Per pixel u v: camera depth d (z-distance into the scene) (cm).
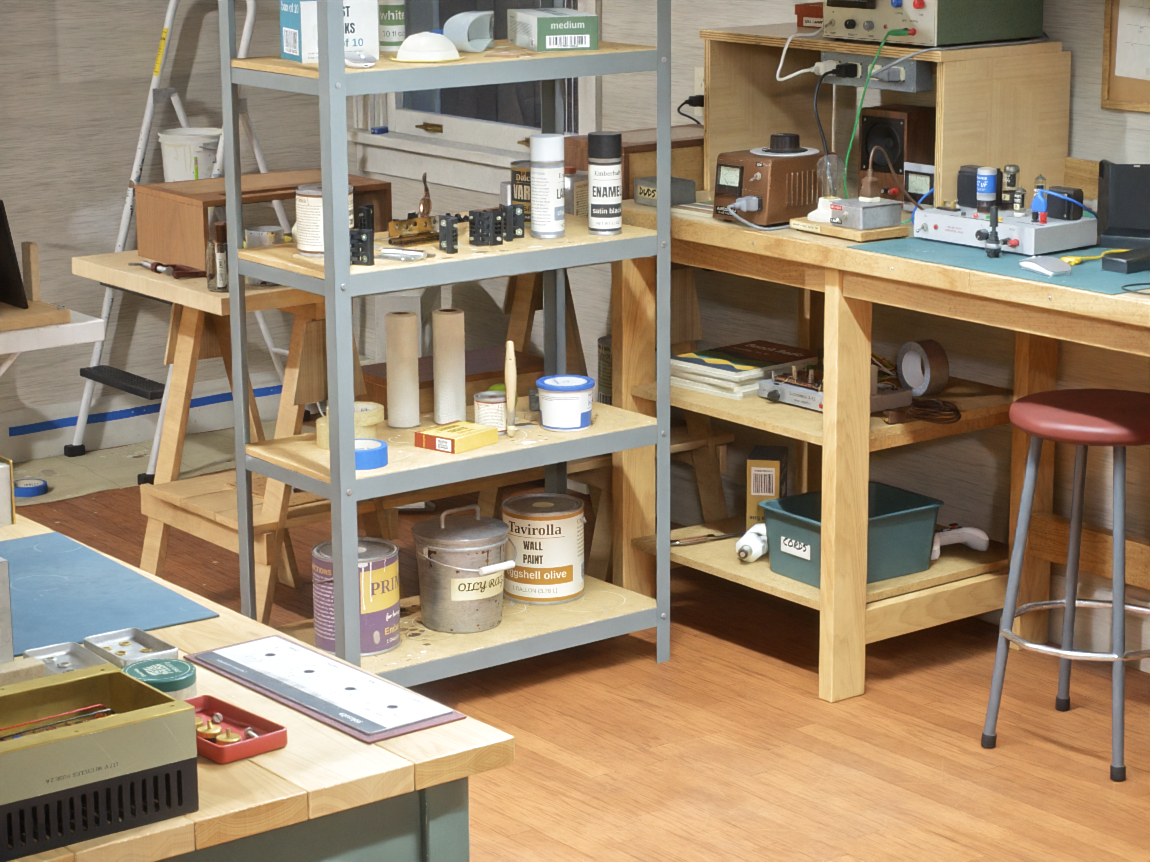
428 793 271.8
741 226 513.1
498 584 520.0
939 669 532.7
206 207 531.1
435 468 494.7
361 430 504.8
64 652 298.7
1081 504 492.9
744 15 599.4
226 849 258.9
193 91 721.9
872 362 557.2
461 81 482.7
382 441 497.1
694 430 602.1
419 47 484.0
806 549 522.9
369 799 262.2
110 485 682.3
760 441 616.6
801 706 511.3
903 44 514.7
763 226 511.6
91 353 717.1
